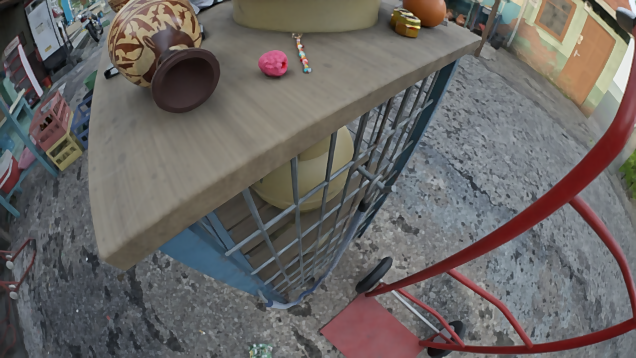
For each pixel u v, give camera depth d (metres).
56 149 1.080
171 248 0.127
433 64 0.193
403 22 0.206
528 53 3.223
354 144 0.713
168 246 0.124
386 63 0.167
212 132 0.110
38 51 1.535
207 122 0.115
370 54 0.175
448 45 0.222
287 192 0.422
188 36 0.110
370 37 0.202
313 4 0.176
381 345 0.733
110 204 0.080
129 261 0.078
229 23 0.221
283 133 0.112
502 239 0.222
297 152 0.127
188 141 0.106
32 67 1.742
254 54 0.165
